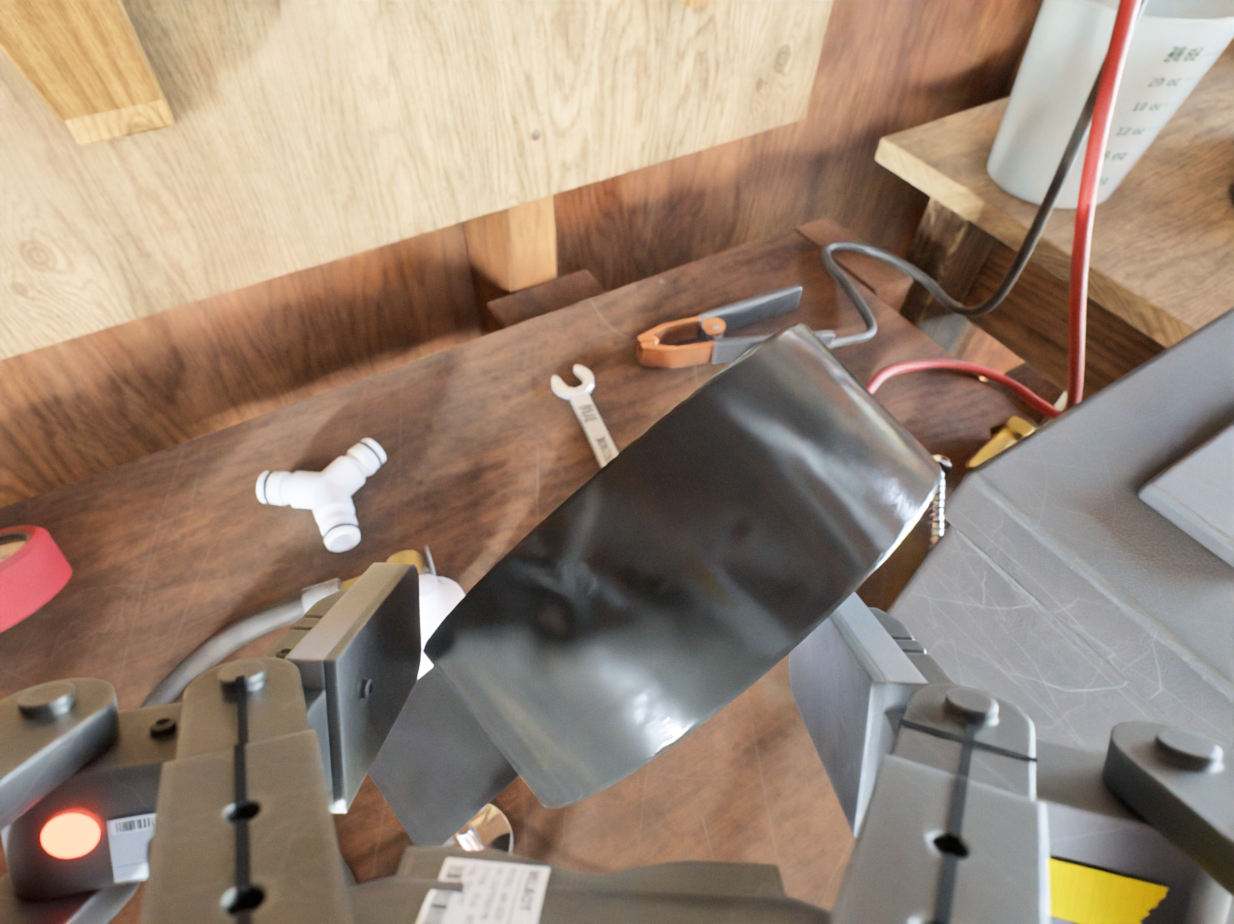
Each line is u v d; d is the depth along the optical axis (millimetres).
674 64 421
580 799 107
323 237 389
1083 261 299
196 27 298
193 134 325
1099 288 462
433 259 554
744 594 94
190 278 370
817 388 109
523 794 283
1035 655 196
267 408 575
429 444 396
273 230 373
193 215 349
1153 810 67
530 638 102
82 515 367
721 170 636
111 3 223
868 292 477
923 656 100
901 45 637
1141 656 165
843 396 111
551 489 376
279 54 319
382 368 605
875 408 116
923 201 822
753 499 97
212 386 537
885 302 491
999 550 188
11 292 333
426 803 174
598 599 97
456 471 384
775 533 96
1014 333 596
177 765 59
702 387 101
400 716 178
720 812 279
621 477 97
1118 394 203
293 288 513
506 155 409
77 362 475
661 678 95
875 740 87
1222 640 157
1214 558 170
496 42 362
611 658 97
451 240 550
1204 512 171
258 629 316
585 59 391
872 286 481
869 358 438
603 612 97
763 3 421
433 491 376
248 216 362
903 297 499
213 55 307
